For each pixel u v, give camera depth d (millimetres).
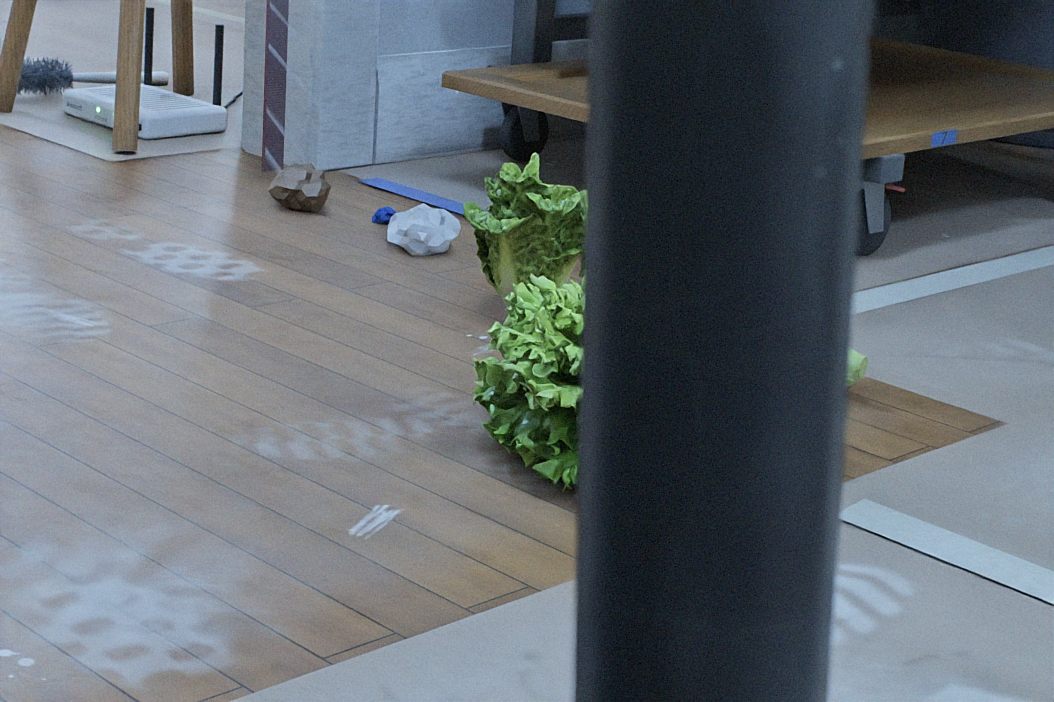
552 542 1314
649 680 226
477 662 1132
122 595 1188
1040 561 1335
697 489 218
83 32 3272
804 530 222
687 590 221
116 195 2181
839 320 222
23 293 1789
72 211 2097
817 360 217
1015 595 1279
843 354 226
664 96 209
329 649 1138
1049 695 1141
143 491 1351
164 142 2461
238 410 1524
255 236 2048
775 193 210
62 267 1882
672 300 214
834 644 1189
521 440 1399
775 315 214
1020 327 1910
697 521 219
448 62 2481
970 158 2741
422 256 2016
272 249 2001
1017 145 2874
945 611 1247
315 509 1341
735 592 221
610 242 219
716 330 213
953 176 2608
